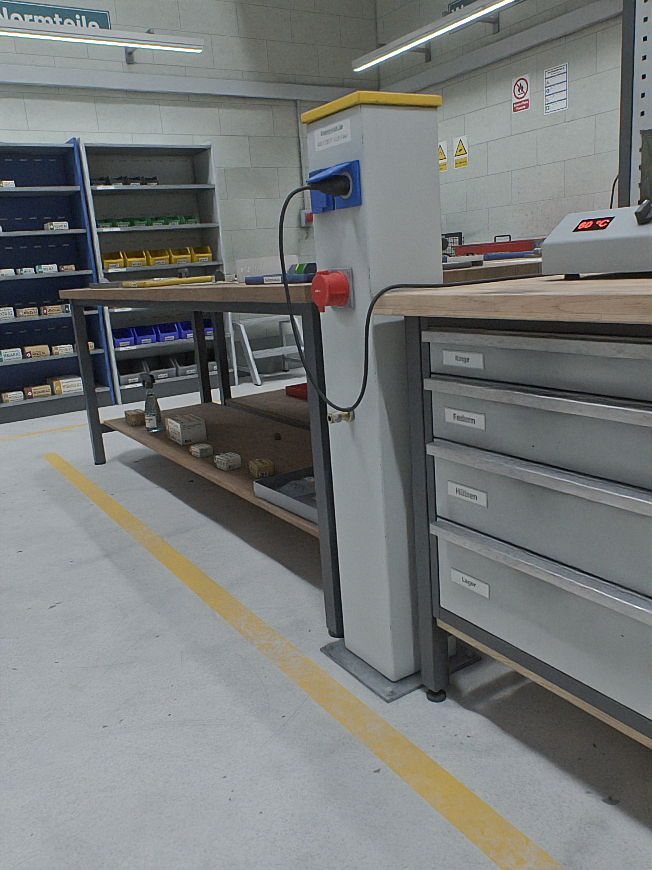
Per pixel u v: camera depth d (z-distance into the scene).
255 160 6.125
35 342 5.420
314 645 1.838
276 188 6.268
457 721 1.501
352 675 1.689
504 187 5.627
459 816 1.251
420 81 6.109
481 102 5.667
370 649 1.691
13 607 2.190
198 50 5.234
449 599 1.453
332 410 1.637
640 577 1.057
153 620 2.038
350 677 1.687
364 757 1.415
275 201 6.282
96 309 5.329
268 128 6.142
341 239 1.482
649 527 1.029
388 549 1.562
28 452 4.167
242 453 2.870
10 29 4.581
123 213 5.612
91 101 5.371
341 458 1.642
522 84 5.306
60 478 3.569
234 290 1.911
